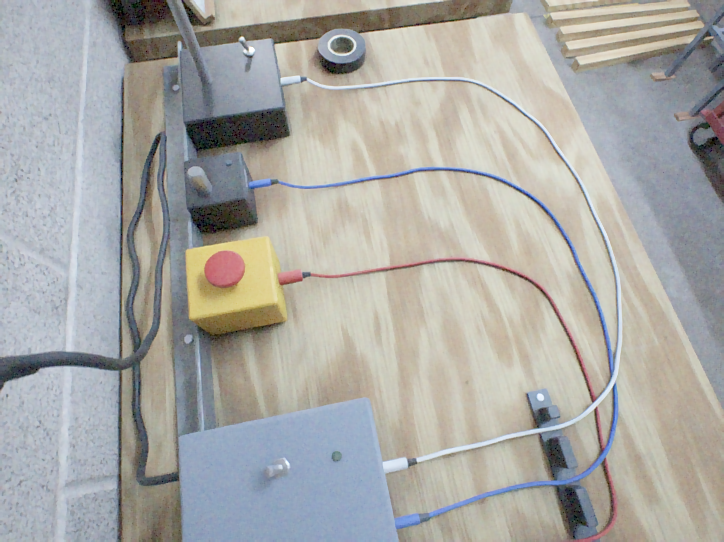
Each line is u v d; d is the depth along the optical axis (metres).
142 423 0.429
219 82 0.536
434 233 0.523
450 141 0.576
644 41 1.895
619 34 1.872
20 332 0.333
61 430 0.363
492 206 0.539
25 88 0.394
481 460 0.428
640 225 1.563
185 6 0.666
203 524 0.307
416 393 0.451
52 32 0.458
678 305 1.448
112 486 0.420
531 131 0.585
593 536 0.398
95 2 0.584
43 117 0.415
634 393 0.455
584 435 0.438
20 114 0.381
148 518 0.403
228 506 0.312
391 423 0.440
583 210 0.539
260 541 0.304
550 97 0.609
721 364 1.375
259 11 0.664
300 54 0.631
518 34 0.655
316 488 0.318
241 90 0.532
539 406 0.445
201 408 0.404
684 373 0.464
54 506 0.335
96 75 0.547
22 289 0.344
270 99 0.527
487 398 0.451
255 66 0.547
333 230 0.522
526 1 2.007
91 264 0.454
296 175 0.551
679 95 1.804
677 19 1.919
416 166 0.560
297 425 0.334
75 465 0.368
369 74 0.619
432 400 0.449
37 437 0.330
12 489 0.297
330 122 0.585
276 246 0.513
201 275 0.422
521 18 0.669
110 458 0.423
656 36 1.883
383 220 0.529
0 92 0.359
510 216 0.534
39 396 0.341
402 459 0.391
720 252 1.527
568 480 0.415
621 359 0.469
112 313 0.479
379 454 0.328
